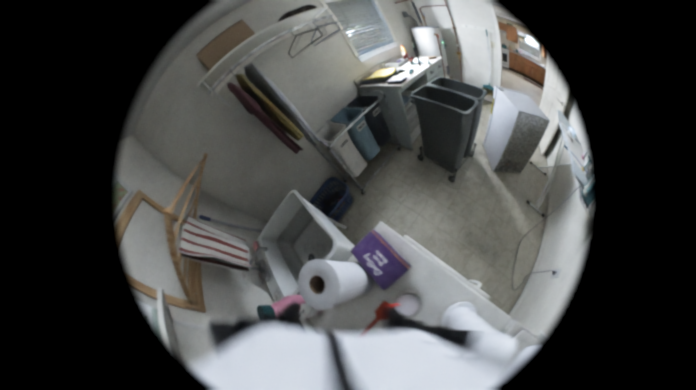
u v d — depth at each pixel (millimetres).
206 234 340
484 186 1071
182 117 366
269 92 596
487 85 1118
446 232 1110
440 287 325
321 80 1030
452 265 952
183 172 553
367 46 1027
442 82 874
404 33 1069
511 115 494
